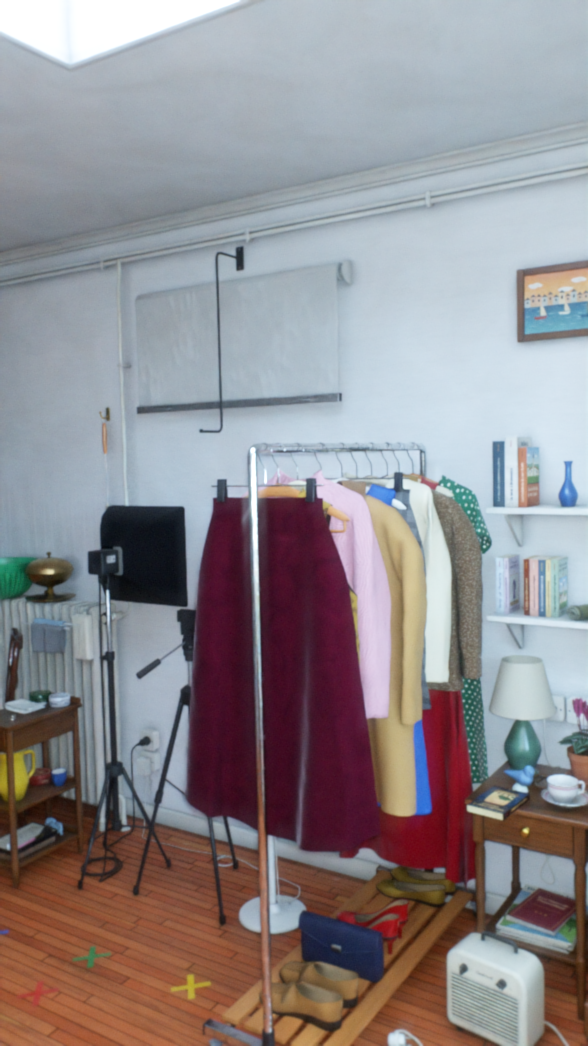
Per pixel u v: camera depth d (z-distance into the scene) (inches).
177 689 146.22
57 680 150.24
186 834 145.33
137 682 151.10
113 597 139.98
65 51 82.27
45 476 160.05
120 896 125.14
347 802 80.80
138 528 131.96
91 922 118.31
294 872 131.05
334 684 81.16
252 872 131.39
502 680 105.36
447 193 113.40
